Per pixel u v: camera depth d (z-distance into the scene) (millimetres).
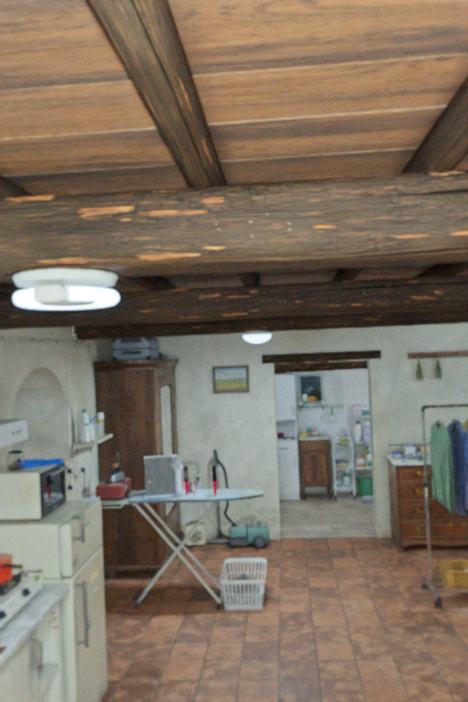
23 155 1270
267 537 6372
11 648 2456
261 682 3755
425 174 1260
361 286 3090
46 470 3317
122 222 1299
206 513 5029
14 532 3183
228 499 4928
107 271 1404
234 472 6688
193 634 4443
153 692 3694
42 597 2965
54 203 1314
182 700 3593
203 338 6728
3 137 1170
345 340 6600
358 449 8666
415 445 6392
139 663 4052
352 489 8340
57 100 1016
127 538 5600
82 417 4997
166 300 3167
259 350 6677
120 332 5079
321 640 4270
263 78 966
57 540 3164
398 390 6548
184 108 898
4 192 1393
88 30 804
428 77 987
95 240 1304
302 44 862
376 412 6565
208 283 3546
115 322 3218
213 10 769
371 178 1266
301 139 1241
